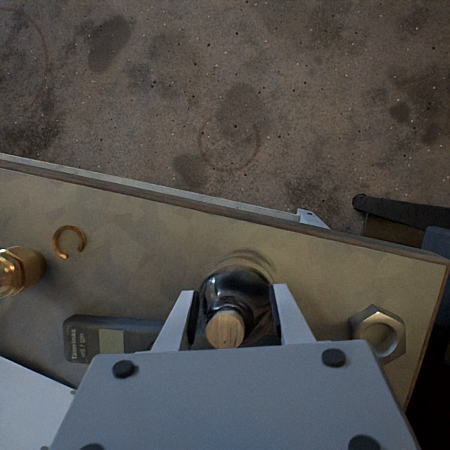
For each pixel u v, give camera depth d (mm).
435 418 340
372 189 1056
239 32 1090
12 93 1254
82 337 265
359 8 1019
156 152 1171
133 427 89
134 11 1147
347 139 1058
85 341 265
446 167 1010
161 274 270
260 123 1102
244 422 87
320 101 1063
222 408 92
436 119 1005
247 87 1100
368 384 92
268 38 1076
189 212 262
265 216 272
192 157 1151
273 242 252
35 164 1003
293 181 1098
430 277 234
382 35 1013
